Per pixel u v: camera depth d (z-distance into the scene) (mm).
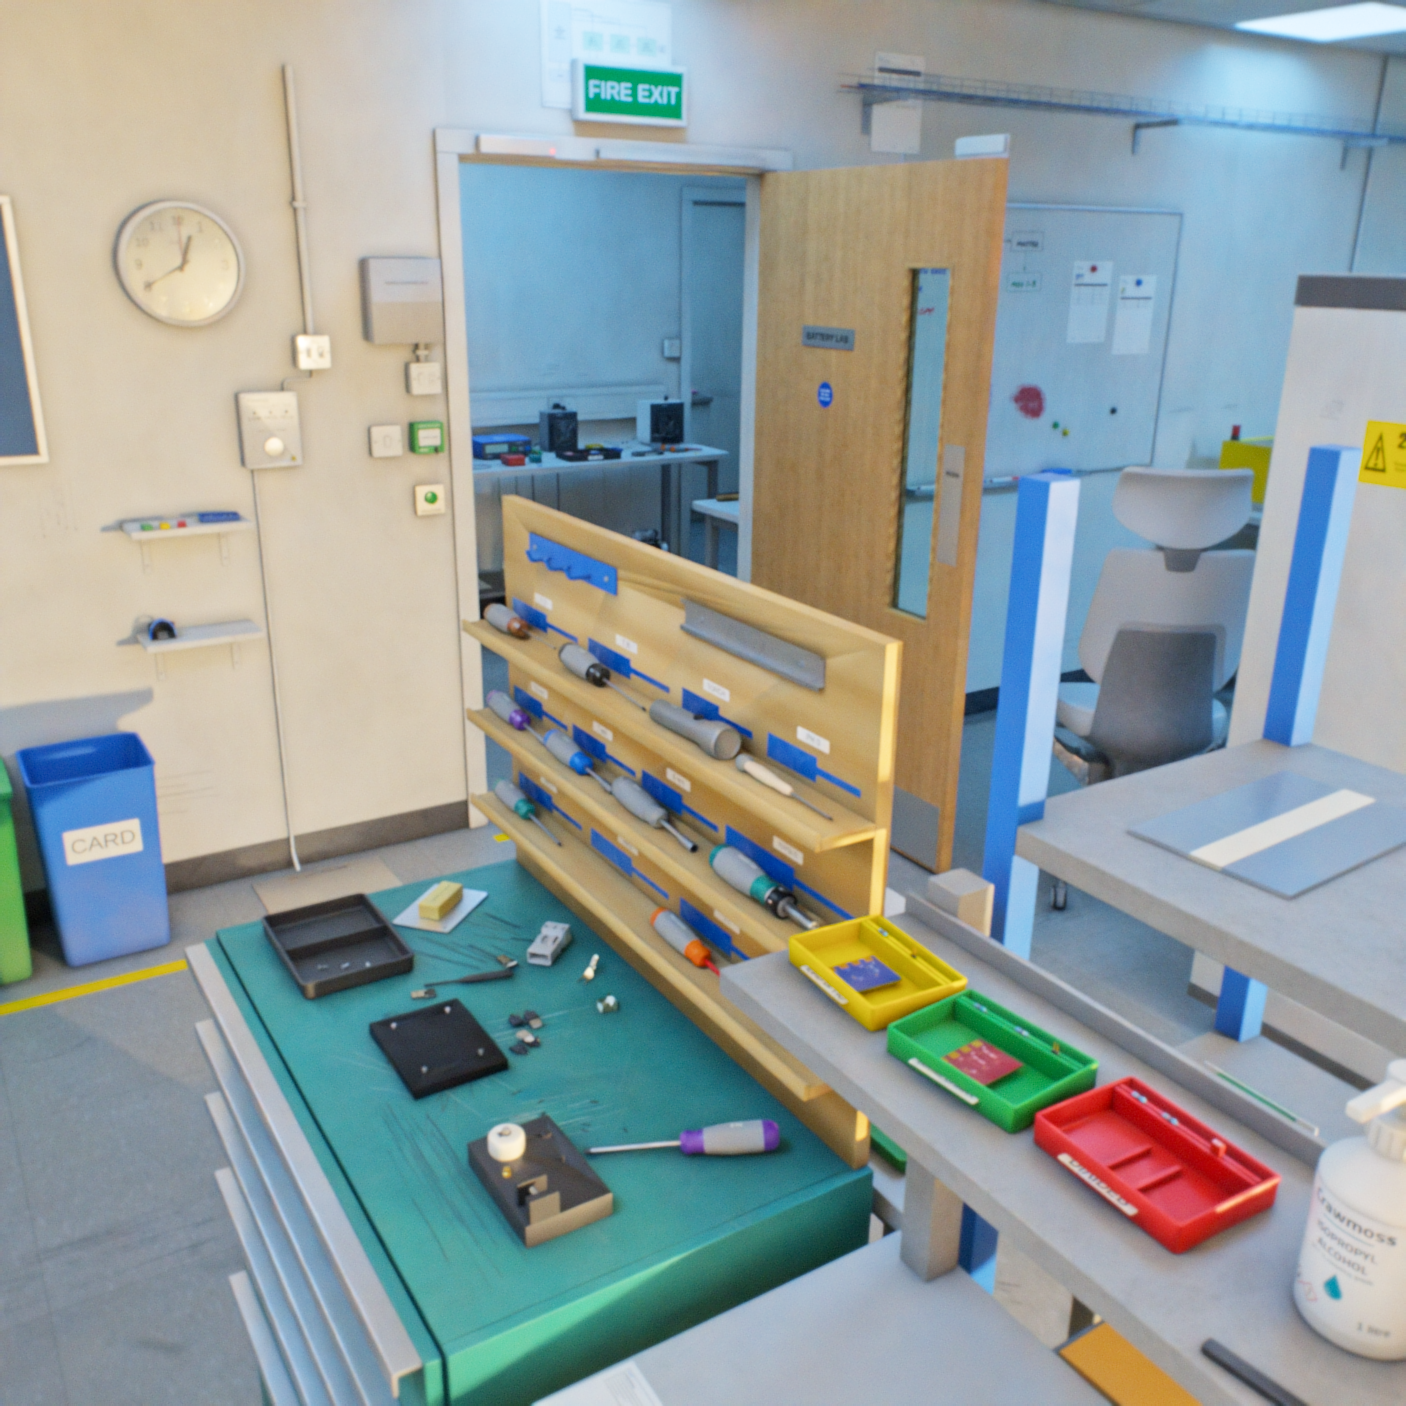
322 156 3412
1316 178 5513
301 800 3892
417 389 3682
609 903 1583
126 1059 2993
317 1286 1317
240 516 3508
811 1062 960
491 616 1764
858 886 1222
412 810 4096
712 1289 1231
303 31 3304
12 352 3156
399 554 3835
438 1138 1347
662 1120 1380
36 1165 2645
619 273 6483
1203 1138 840
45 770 3444
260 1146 1520
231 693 3688
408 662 3948
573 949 1715
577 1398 1103
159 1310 2290
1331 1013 900
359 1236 1220
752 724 1333
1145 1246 766
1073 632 5517
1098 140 4811
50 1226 2482
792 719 1270
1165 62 4876
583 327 6463
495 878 1905
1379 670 2592
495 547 6550
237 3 3208
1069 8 4567
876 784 1173
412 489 3799
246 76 3265
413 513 3822
